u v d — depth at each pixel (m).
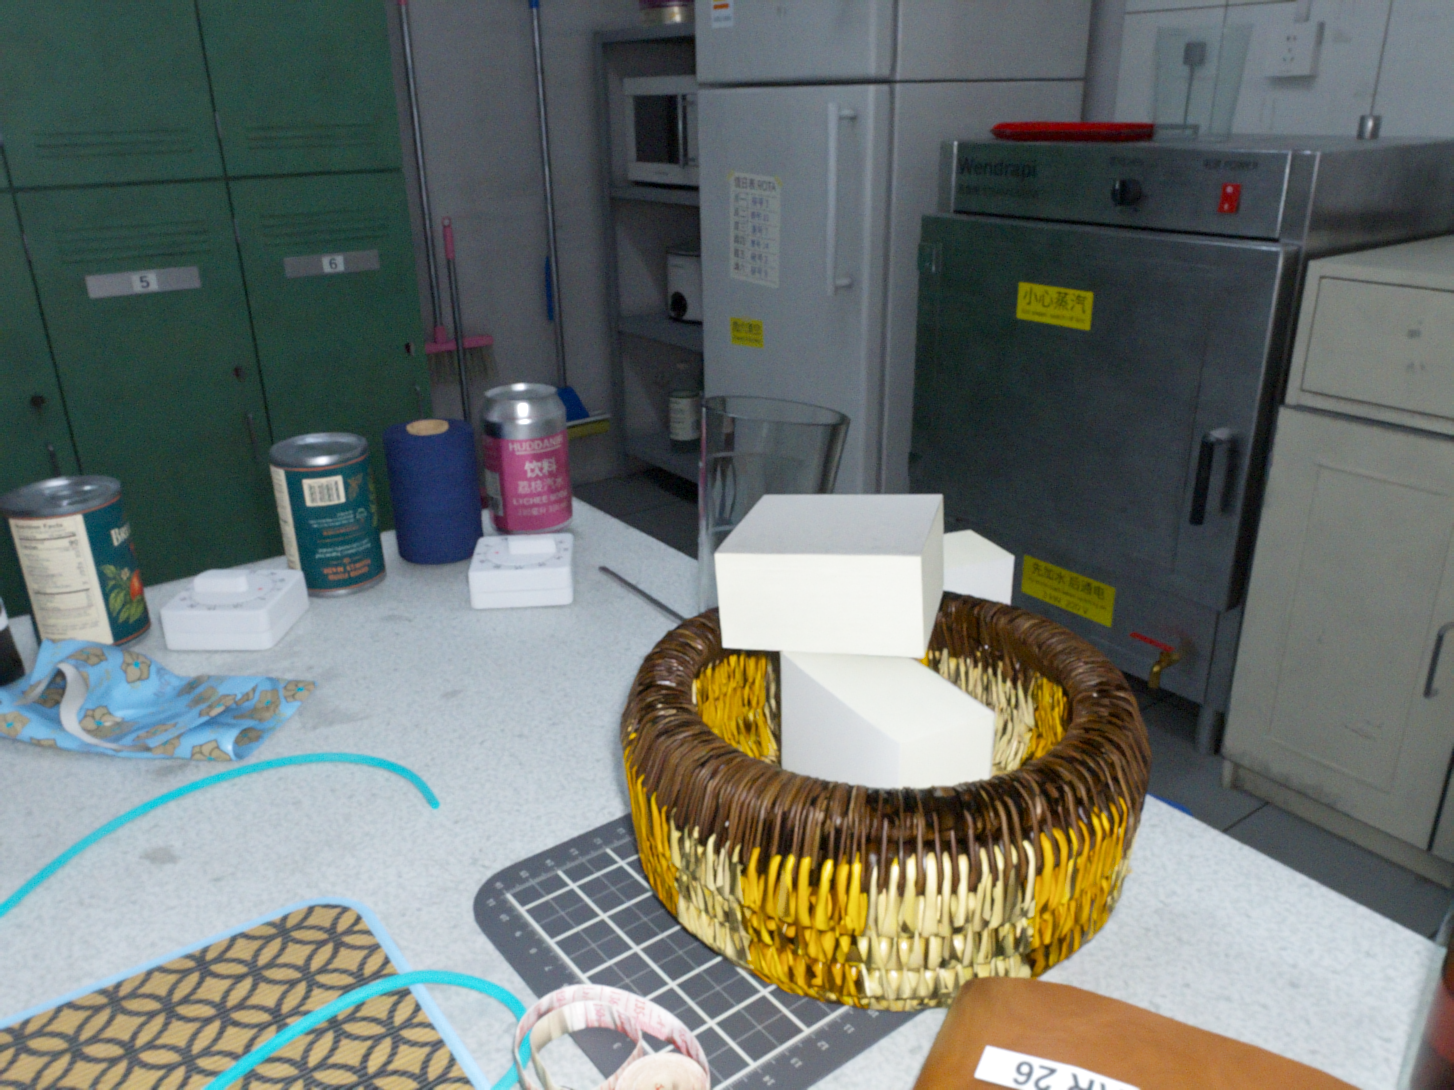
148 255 2.085
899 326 2.233
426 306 2.913
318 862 0.522
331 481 0.771
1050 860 0.394
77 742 0.608
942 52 2.092
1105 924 0.442
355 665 0.703
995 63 2.179
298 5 2.112
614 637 0.733
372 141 2.260
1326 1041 0.414
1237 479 1.689
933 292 2.089
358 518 0.792
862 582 0.464
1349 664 1.614
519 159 2.945
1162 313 1.724
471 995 0.443
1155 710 2.088
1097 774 0.409
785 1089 0.394
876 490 2.349
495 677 0.685
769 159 2.287
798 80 2.173
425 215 2.795
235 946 0.464
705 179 2.473
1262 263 1.581
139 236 2.069
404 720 0.640
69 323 2.044
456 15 2.744
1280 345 1.621
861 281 2.156
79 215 2.004
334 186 2.244
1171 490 1.784
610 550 0.874
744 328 2.486
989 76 2.179
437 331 2.899
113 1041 0.418
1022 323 1.941
